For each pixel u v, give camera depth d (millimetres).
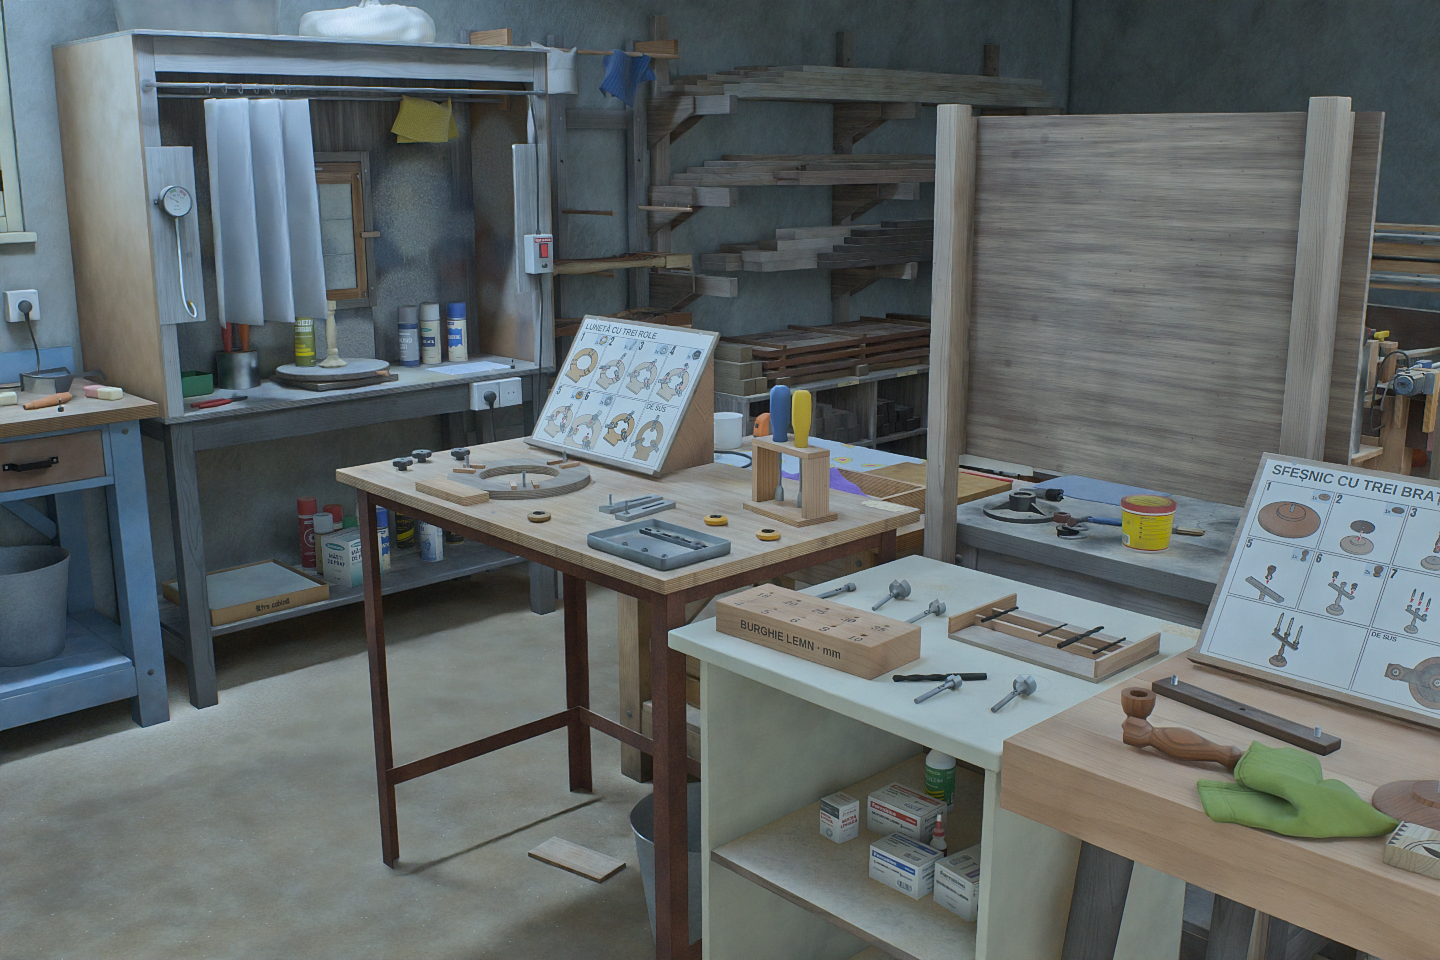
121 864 3042
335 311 4434
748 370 5308
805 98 5483
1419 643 1733
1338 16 5976
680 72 5483
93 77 3672
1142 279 2281
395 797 3373
